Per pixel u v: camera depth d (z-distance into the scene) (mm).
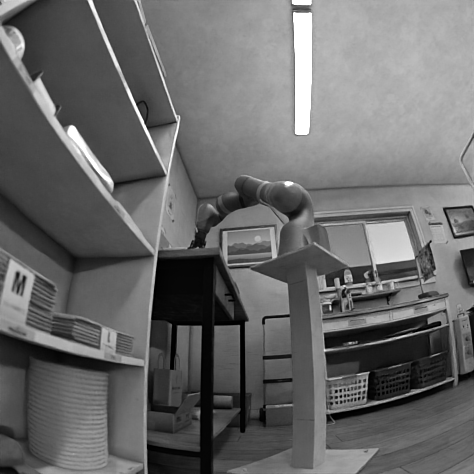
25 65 590
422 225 2693
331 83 1929
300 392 909
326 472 639
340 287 2506
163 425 813
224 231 3055
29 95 362
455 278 2290
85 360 770
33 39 519
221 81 1978
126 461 560
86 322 551
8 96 350
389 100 1981
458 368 1575
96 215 715
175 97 2103
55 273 849
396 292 2295
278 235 2943
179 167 2672
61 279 879
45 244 810
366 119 2212
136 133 914
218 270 1057
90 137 910
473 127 1994
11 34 305
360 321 1918
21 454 240
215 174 2969
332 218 2959
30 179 565
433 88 1750
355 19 1391
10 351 559
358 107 2107
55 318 525
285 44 1664
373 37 1489
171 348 1890
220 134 2477
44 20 477
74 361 770
